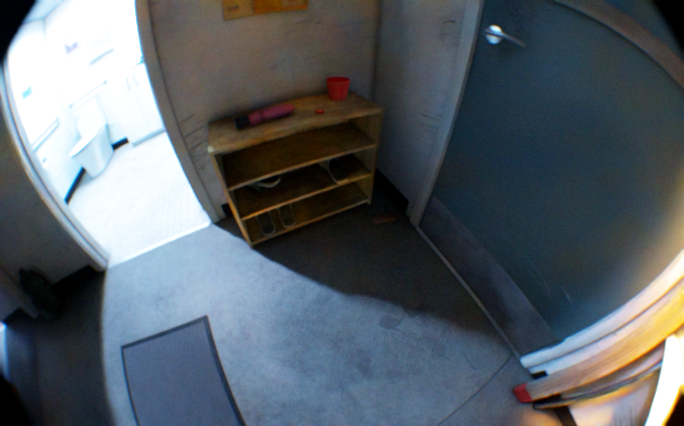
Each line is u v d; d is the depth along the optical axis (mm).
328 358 797
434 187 1020
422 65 781
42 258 509
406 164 1144
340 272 1056
